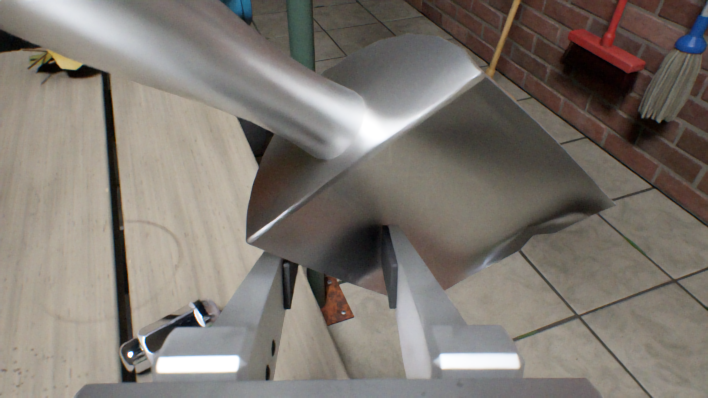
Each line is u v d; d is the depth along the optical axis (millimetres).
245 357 83
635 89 1563
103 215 334
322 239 151
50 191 352
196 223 330
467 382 74
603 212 1491
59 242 315
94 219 331
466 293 1254
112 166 394
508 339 87
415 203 175
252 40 89
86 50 73
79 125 415
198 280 294
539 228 216
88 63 78
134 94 455
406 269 129
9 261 303
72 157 382
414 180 168
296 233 143
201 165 377
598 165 1668
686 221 1467
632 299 1249
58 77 476
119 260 320
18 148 390
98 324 270
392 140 106
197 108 439
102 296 284
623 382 1080
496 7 2086
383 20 2585
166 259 306
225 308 106
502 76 2139
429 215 183
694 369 1108
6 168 371
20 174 366
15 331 266
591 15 1655
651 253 1368
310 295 287
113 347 260
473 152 160
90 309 277
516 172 171
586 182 154
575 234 1419
